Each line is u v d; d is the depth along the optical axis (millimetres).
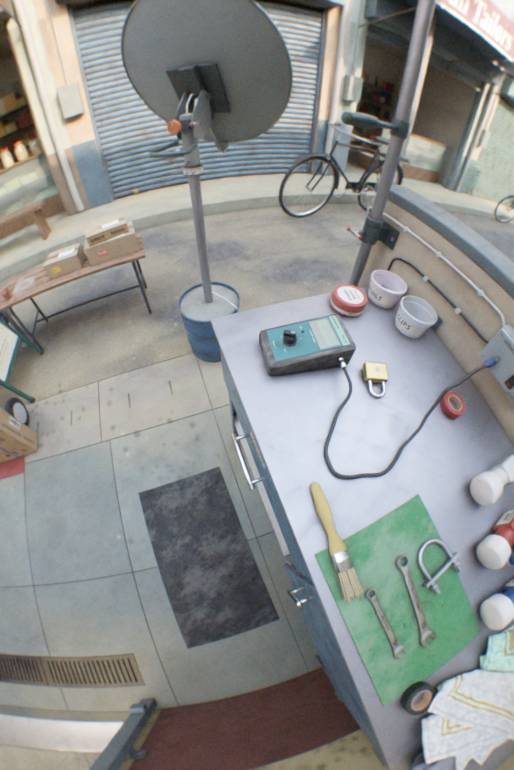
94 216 2514
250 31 338
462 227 450
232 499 1106
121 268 2063
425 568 305
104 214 2514
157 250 2197
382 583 309
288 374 512
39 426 1278
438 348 553
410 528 350
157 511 1069
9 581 817
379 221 570
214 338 1315
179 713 551
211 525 1043
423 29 166
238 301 1298
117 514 1056
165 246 2231
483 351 423
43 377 1460
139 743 370
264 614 841
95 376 1458
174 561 957
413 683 207
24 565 876
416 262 567
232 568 946
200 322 1211
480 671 184
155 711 568
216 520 1054
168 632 793
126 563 942
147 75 508
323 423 456
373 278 591
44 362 1525
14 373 1483
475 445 419
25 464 1155
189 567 946
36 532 973
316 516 373
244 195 2608
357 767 197
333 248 2203
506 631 210
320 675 643
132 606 843
